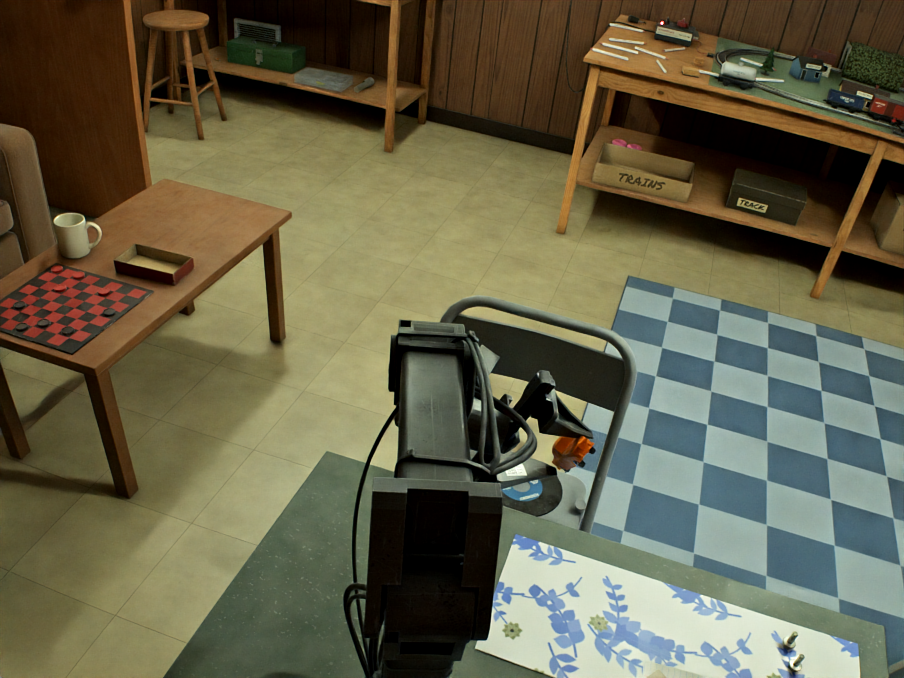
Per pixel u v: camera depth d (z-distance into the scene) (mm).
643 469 2262
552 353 1439
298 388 2363
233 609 921
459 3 3887
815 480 2320
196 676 849
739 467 2323
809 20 3427
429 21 3907
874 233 3322
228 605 924
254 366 2420
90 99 2660
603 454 1428
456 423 548
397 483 475
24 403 2160
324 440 2197
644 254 3371
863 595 1986
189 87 3839
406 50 4123
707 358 2772
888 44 3372
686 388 2611
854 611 1940
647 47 3187
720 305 3087
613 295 3058
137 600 1719
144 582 1758
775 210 3260
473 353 617
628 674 916
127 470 1893
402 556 475
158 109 3992
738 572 1996
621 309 2969
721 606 1013
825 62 3256
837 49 3464
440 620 488
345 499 1079
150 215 2151
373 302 2798
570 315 2901
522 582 1002
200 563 1818
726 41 3532
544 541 1064
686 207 3282
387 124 3804
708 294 3159
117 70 2554
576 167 3222
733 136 3879
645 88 2955
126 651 1619
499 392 2476
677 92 2927
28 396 2185
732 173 3669
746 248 3548
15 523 1835
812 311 3159
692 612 999
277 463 2103
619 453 2305
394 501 466
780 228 3232
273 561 982
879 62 3277
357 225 3245
